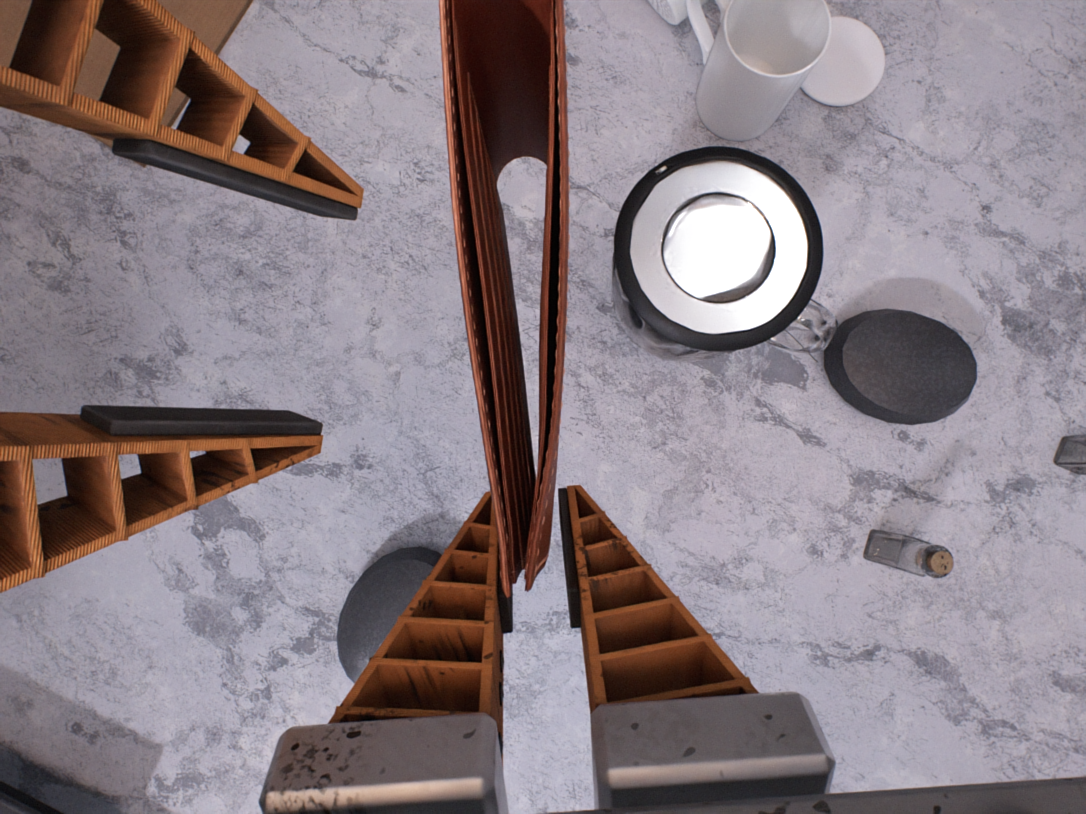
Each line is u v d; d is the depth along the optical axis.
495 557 0.129
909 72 0.441
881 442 0.425
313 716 0.419
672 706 0.092
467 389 0.431
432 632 0.115
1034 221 0.433
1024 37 0.441
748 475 0.425
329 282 0.437
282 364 0.434
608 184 0.439
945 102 0.439
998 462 0.423
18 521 0.081
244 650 0.422
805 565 0.421
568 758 0.415
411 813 0.085
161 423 0.092
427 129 0.443
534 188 0.439
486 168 0.151
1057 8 0.442
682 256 0.319
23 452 0.077
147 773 0.418
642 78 0.443
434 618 0.115
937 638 0.417
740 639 0.418
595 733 0.090
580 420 0.429
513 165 0.441
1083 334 0.428
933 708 0.414
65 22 0.075
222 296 0.437
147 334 0.436
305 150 0.099
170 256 0.440
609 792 0.085
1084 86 0.439
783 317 0.312
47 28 0.077
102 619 0.425
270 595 0.424
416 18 0.448
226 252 0.439
